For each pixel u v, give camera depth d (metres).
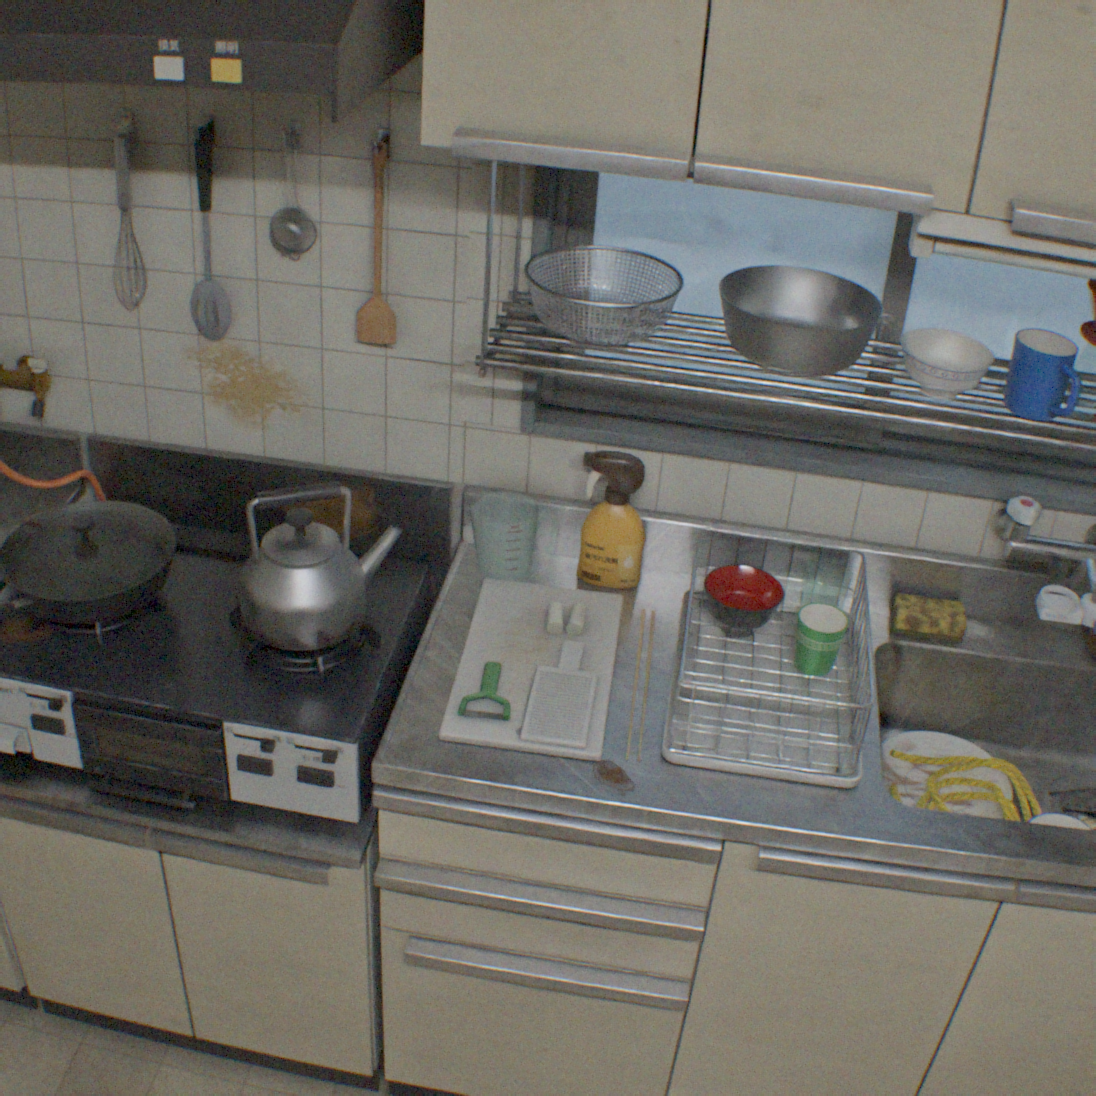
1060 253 1.368
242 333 1.988
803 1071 1.878
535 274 1.848
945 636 1.941
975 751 1.963
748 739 1.713
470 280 1.881
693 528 2.010
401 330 1.941
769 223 1.837
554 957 1.829
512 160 1.387
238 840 1.777
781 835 1.602
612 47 1.337
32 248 1.969
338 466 2.085
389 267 1.891
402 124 1.773
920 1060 1.826
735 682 1.831
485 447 2.022
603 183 1.848
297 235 1.887
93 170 1.883
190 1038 2.153
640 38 1.327
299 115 1.790
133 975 2.037
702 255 1.880
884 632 1.955
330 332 1.962
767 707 1.789
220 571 1.994
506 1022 1.924
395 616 1.926
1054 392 1.567
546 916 1.782
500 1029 1.936
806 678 1.847
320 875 1.767
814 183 1.344
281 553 1.755
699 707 1.782
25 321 2.041
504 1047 1.959
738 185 1.360
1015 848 1.583
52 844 1.896
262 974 1.967
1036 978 1.699
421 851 1.755
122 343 2.033
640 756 1.699
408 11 1.399
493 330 1.712
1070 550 1.856
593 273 1.767
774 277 1.730
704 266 1.888
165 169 1.864
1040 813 1.869
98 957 2.029
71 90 1.819
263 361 2.008
